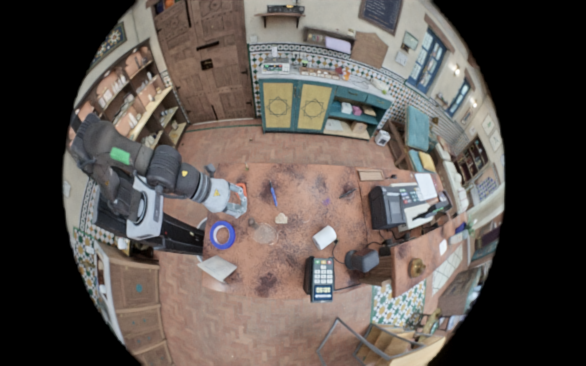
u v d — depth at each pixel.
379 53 1.057
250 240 0.554
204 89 1.633
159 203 0.400
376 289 1.115
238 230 0.570
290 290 0.466
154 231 0.343
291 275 0.496
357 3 0.574
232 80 1.598
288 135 2.053
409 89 1.348
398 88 1.419
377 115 1.714
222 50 1.183
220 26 0.889
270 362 0.713
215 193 0.266
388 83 1.412
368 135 2.034
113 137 0.090
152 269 0.949
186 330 0.771
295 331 0.947
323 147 1.976
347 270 0.499
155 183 0.161
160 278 1.034
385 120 2.037
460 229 0.285
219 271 0.407
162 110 1.628
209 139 2.005
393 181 0.704
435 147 1.819
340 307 1.064
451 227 0.352
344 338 0.854
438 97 1.101
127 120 0.902
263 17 0.841
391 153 2.030
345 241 0.558
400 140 1.735
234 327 0.929
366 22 0.761
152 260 1.019
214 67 1.368
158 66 1.034
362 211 0.621
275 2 0.721
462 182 1.587
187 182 0.208
